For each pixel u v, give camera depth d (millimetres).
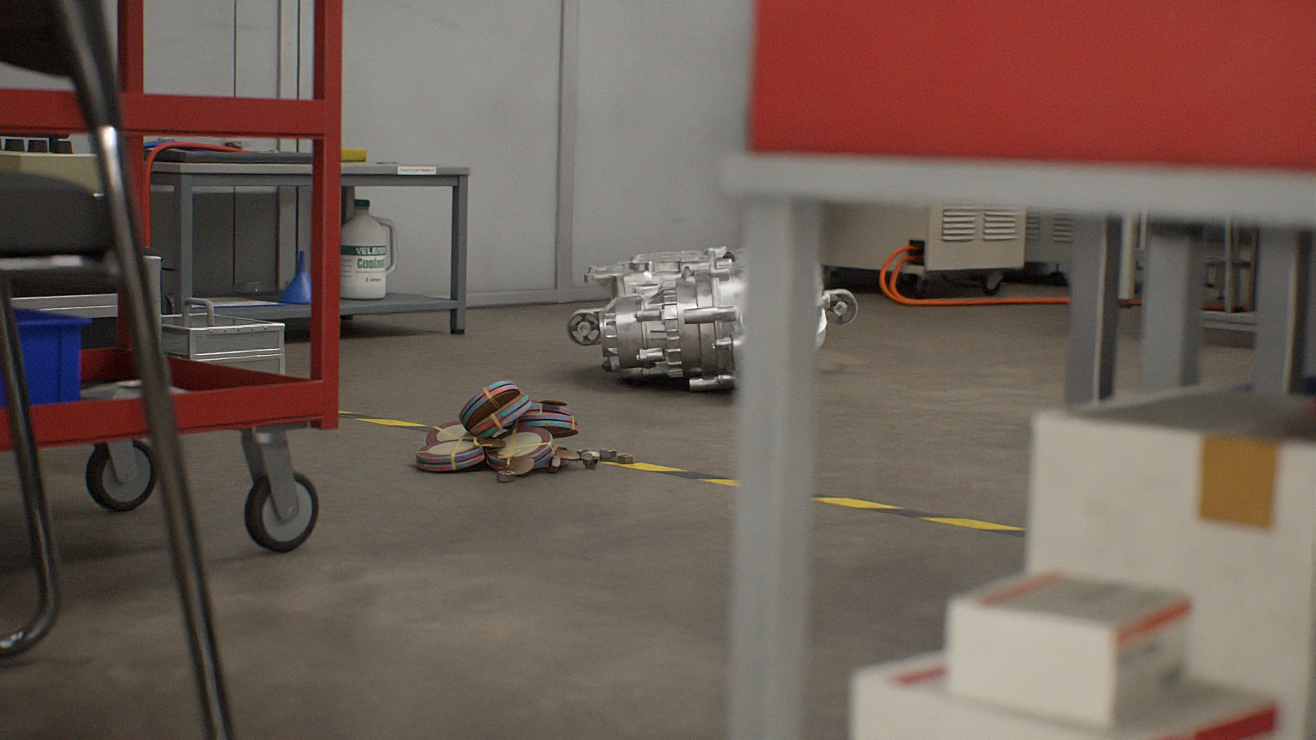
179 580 1478
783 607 1095
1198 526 1151
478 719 1790
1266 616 1127
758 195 1079
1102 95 938
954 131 993
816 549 2574
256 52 5280
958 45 989
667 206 6497
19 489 2837
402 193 5686
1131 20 926
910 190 1001
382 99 5602
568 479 3043
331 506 2774
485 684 1904
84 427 2200
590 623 2152
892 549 2587
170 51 5090
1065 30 949
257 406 2366
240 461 3123
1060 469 1207
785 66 1061
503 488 2951
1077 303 1695
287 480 2448
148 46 5042
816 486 3041
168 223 5133
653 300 4089
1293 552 1115
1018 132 969
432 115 5739
